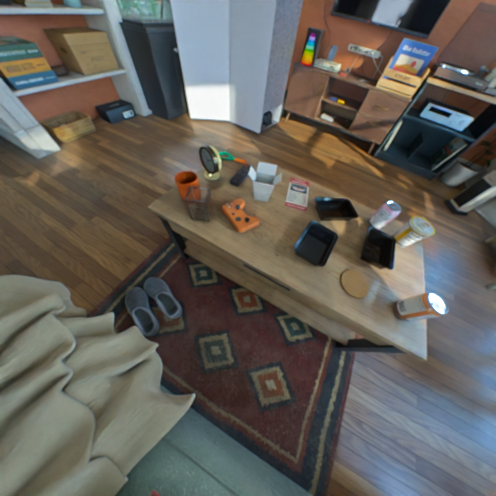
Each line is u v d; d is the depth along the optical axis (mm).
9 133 1226
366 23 1491
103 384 336
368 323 479
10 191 1102
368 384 762
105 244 980
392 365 815
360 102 1932
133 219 1098
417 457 640
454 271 1188
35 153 1282
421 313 430
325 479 580
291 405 687
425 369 820
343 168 1747
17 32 1115
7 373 290
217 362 740
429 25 1340
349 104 1827
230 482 308
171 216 600
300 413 676
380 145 1879
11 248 895
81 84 1526
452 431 696
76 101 1553
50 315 348
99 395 325
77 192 1165
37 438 254
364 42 1618
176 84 1706
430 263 1201
